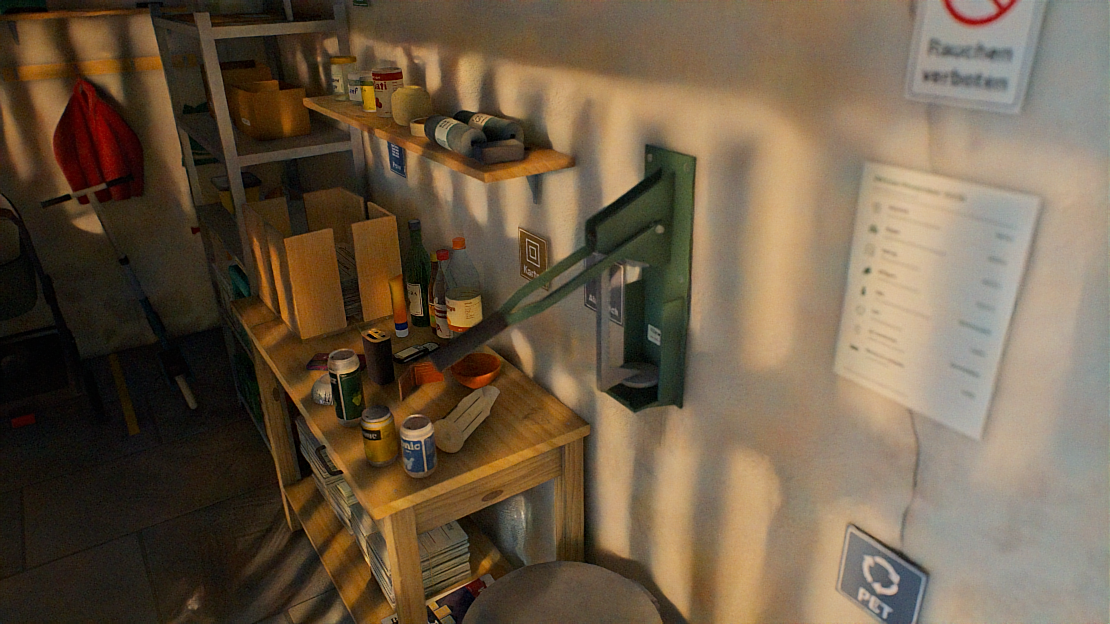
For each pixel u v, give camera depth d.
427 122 1.589
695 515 1.440
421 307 2.109
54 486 2.963
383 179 2.406
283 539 2.654
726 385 1.273
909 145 0.893
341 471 1.664
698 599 1.502
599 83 1.361
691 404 1.368
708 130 1.168
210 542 2.650
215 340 4.098
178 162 3.873
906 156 0.901
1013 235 0.814
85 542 2.666
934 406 0.946
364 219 2.290
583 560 1.825
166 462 3.089
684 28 1.152
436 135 1.546
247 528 2.711
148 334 4.073
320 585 2.453
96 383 3.458
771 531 1.273
